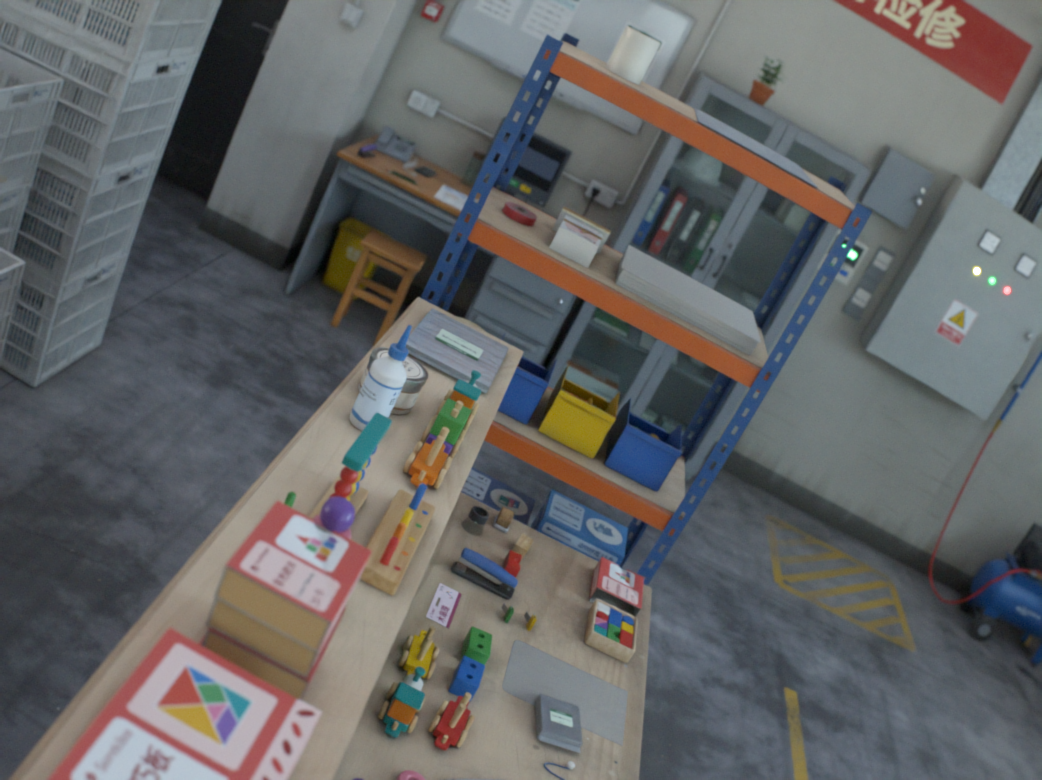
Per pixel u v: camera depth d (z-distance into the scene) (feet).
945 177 16.217
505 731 5.838
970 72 15.564
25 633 7.803
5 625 7.750
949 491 18.023
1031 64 15.352
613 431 8.694
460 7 16.356
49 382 11.045
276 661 3.176
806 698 12.814
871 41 15.670
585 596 7.563
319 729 3.385
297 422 13.031
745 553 15.844
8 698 7.132
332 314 16.434
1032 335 16.104
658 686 11.616
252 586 3.061
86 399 11.146
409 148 16.707
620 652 6.998
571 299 15.660
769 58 16.013
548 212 17.364
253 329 14.673
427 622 6.421
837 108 16.120
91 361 11.860
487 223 7.586
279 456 4.767
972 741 13.703
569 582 7.633
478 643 6.254
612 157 16.912
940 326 16.408
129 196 11.037
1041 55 15.272
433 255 17.761
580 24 16.210
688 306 7.748
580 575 7.794
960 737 13.657
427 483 5.204
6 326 8.489
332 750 3.326
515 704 6.101
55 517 9.227
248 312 15.069
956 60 15.537
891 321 16.505
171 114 10.980
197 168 17.944
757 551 16.112
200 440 11.614
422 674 5.543
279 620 3.088
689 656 12.488
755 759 11.140
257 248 16.859
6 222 9.609
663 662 12.111
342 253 17.065
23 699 7.209
